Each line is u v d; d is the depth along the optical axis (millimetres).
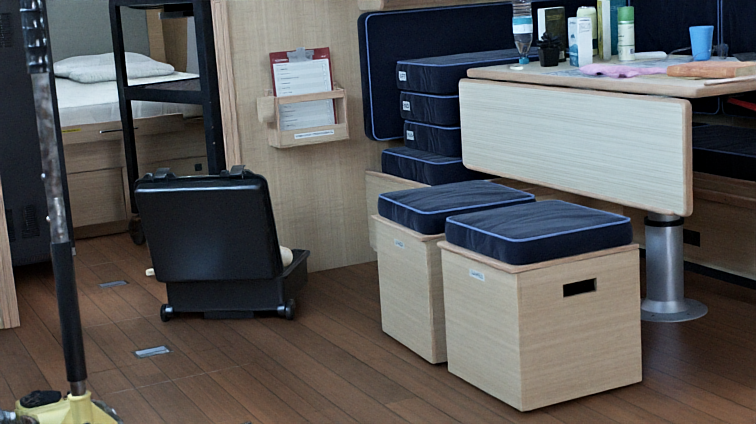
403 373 3117
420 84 3959
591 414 2747
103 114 5068
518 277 2696
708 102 4323
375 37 4155
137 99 4671
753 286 3664
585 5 4530
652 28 4491
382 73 4189
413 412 2835
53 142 2311
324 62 4125
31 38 2258
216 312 3731
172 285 3710
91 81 6186
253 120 4079
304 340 3461
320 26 4137
